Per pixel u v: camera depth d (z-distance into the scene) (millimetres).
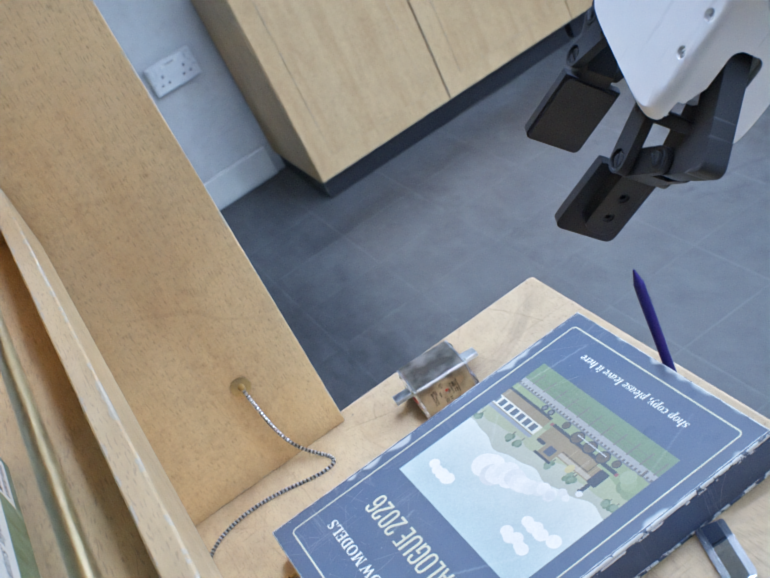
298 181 3321
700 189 2399
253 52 2851
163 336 850
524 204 2661
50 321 548
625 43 467
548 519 720
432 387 894
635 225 2395
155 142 795
